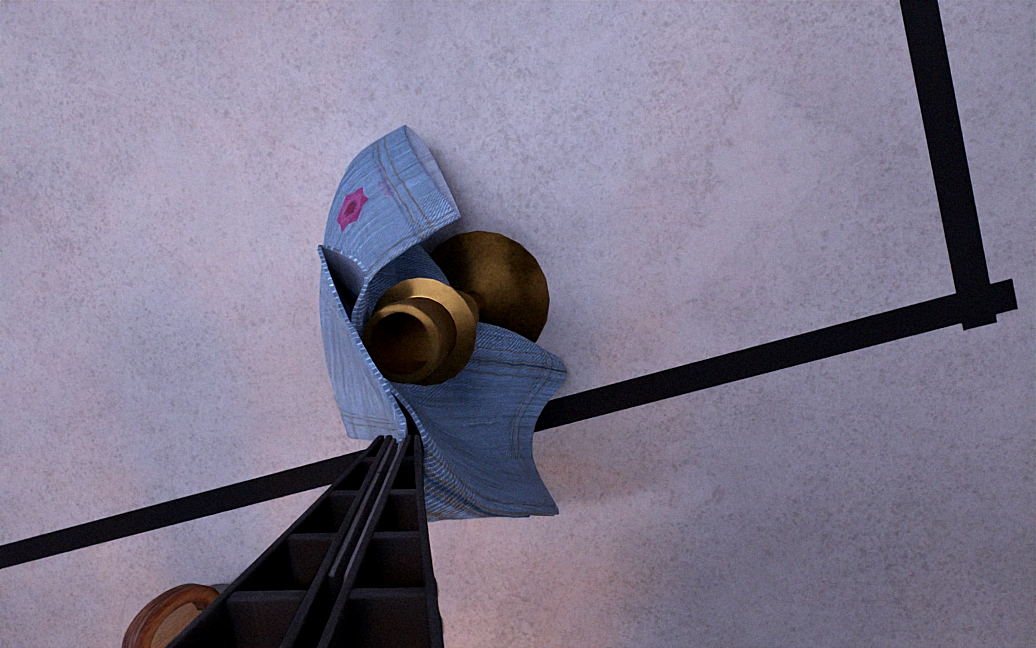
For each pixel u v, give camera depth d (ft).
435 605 0.276
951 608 1.180
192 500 1.351
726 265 1.122
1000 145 1.032
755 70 1.059
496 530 1.272
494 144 1.136
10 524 1.425
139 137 1.221
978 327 1.086
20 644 1.484
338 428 1.277
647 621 1.265
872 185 1.067
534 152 1.130
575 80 1.099
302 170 1.191
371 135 1.162
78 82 1.217
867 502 1.165
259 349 1.268
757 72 1.059
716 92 1.073
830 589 1.204
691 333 1.151
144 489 1.363
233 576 1.373
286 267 1.230
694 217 1.114
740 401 1.162
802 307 1.118
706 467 1.192
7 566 1.447
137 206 1.247
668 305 1.147
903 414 1.128
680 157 1.099
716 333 1.145
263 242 1.226
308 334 1.249
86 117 1.228
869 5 1.020
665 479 1.207
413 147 1.059
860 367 1.123
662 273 1.139
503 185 1.147
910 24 1.016
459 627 1.323
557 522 1.252
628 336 1.167
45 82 1.226
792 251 1.103
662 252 1.132
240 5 1.150
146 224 1.251
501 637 1.314
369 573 0.326
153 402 1.321
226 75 1.177
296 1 1.136
